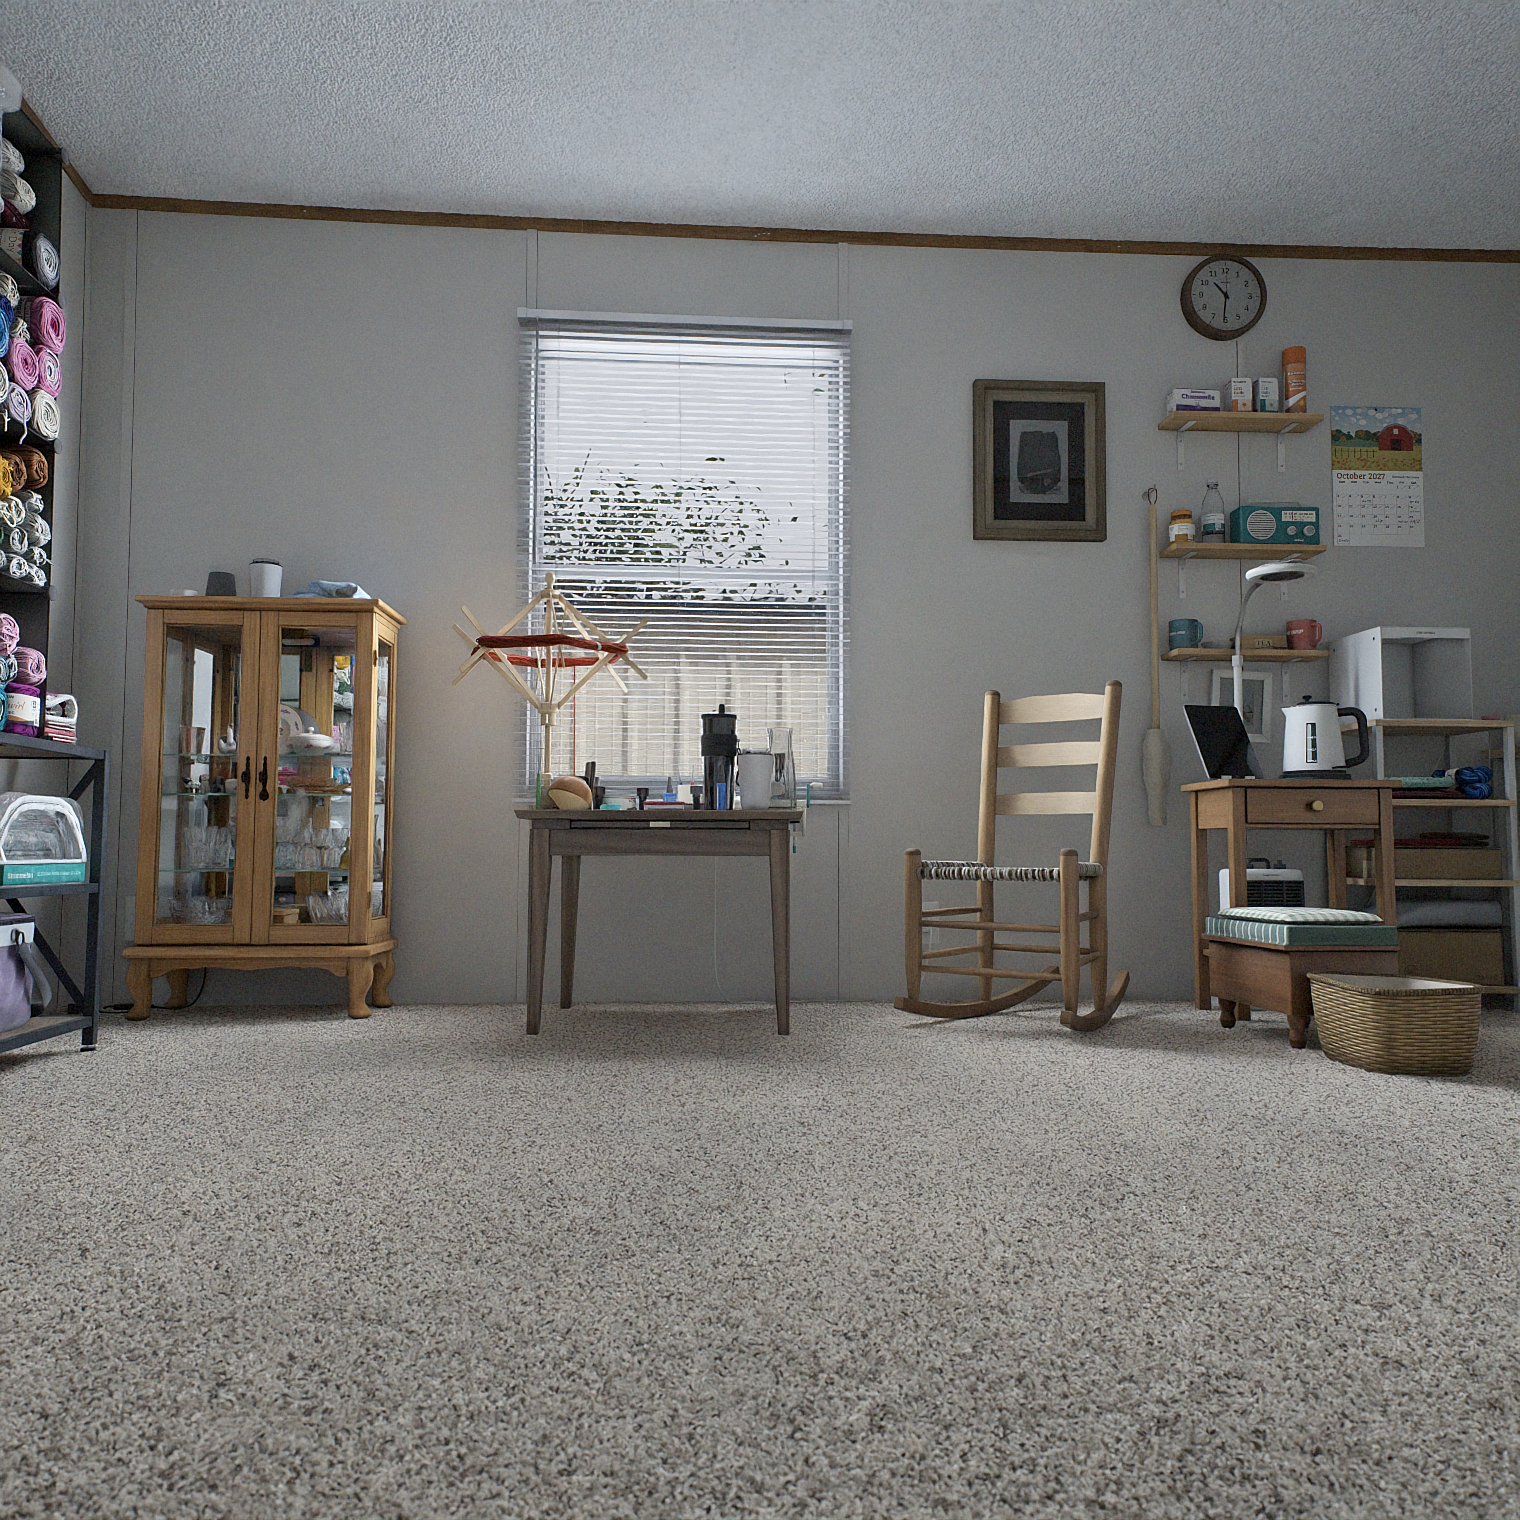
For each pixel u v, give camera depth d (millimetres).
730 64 3125
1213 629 3804
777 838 2967
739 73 3160
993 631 3753
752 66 3130
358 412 3654
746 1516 821
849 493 3748
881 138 3390
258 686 3279
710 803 3031
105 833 2761
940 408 3787
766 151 3442
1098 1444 923
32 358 2516
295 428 3638
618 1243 1379
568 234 3737
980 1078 2409
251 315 3650
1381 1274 1309
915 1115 2036
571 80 3180
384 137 3389
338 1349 1093
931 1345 1108
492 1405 992
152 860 3237
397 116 3307
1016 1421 969
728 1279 1267
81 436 3562
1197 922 3485
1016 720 3431
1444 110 3328
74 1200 1568
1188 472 3832
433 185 3579
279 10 2969
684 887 3632
